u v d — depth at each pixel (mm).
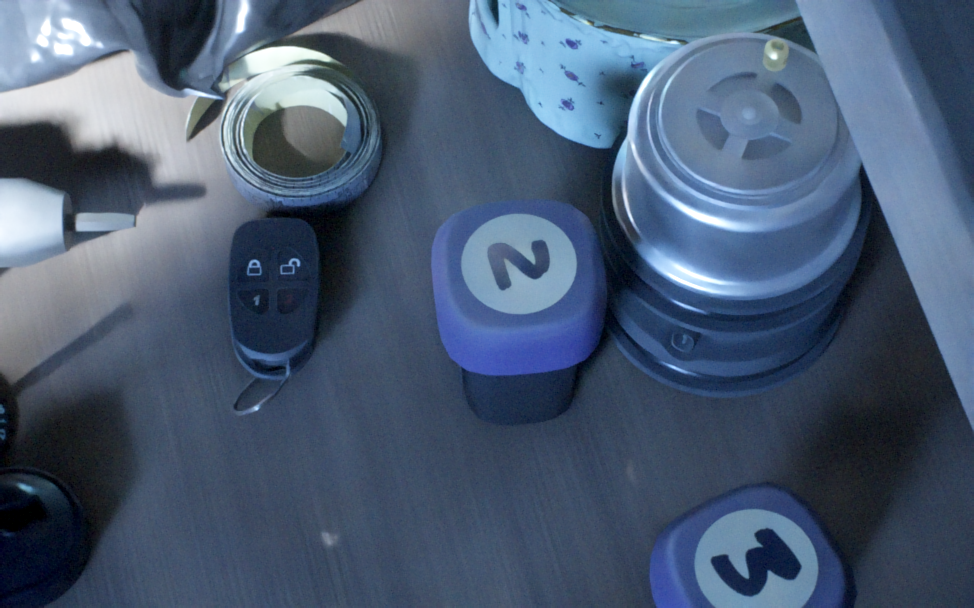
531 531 810
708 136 748
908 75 356
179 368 839
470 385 808
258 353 828
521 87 886
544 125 886
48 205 824
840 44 384
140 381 837
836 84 392
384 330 846
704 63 757
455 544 808
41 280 856
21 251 823
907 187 368
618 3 819
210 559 806
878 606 797
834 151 743
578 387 836
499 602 798
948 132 350
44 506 794
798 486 818
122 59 900
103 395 835
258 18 864
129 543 809
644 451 824
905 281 855
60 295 853
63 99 892
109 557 806
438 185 874
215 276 857
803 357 835
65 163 879
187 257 860
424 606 798
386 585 801
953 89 354
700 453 824
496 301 752
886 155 375
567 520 812
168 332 846
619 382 836
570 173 876
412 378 837
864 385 836
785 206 739
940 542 808
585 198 871
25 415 831
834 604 705
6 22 857
